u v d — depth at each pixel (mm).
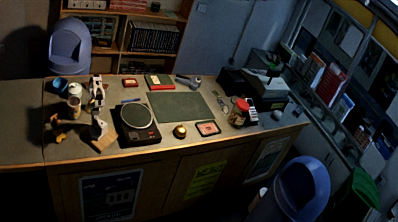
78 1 2072
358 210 2067
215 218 2246
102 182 1280
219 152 1746
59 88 1260
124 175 1346
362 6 3014
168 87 1760
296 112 2255
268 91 2004
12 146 900
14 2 1776
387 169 2761
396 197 2576
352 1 3157
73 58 1748
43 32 2201
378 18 2799
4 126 940
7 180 1514
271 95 2069
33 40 2170
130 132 1280
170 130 1479
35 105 1144
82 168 1144
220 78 2093
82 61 1766
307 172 1545
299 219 1529
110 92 1498
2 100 1032
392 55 2663
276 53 4507
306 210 1481
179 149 1415
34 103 1149
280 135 2171
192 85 1862
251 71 2208
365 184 2138
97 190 1299
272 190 1722
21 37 2048
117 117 1352
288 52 4266
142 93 1622
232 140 1674
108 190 1352
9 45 1989
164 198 1770
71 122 1194
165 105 1622
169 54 3094
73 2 2046
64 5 2078
